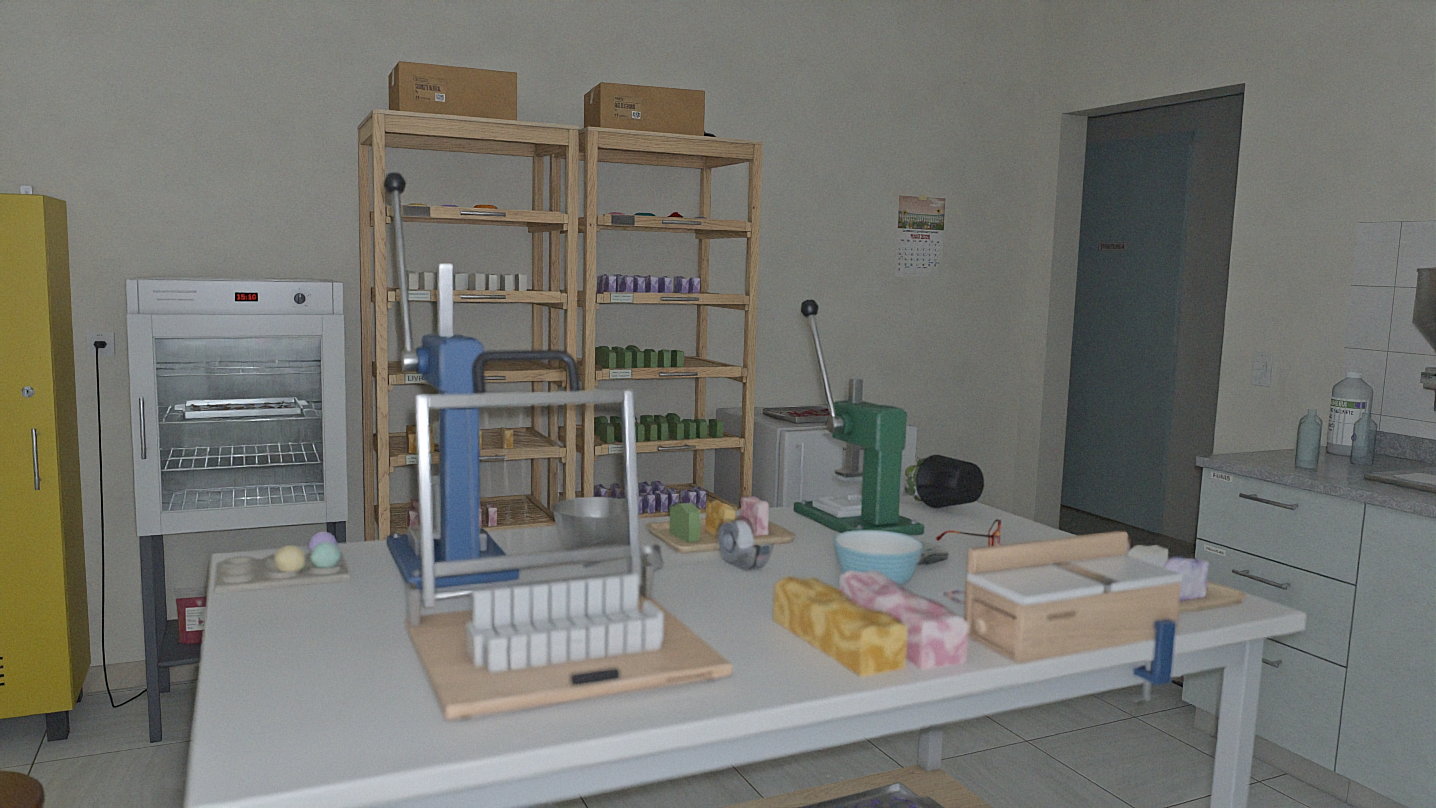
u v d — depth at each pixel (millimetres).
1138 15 3994
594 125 3415
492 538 1858
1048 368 4538
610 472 3894
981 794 2761
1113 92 4122
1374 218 3179
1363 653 2630
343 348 2966
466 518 1650
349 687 1248
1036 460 4592
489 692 1189
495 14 3502
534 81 3587
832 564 1826
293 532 3443
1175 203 5421
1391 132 3122
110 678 3257
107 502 3200
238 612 1498
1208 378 5321
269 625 1449
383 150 2966
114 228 3113
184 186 3178
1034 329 4579
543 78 3599
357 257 3417
